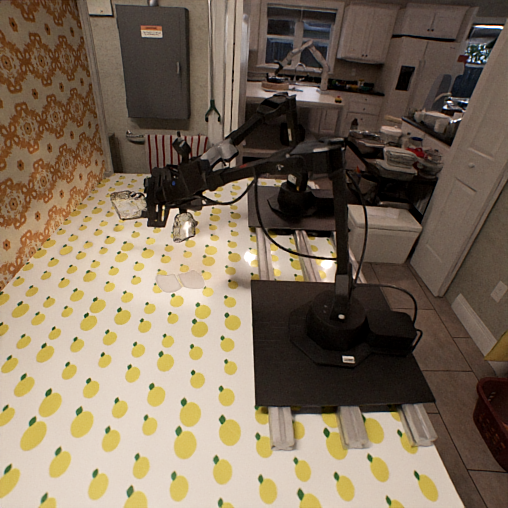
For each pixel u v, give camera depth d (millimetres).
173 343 747
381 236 2332
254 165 567
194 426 584
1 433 540
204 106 1818
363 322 670
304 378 635
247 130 984
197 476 510
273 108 999
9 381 625
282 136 4211
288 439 535
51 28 1005
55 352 695
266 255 1002
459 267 2044
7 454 513
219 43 1608
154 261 1007
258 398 593
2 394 600
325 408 628
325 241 1167
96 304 833
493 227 1755
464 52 6165
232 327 801
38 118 972
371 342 692
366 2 4492
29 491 473
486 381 1378
